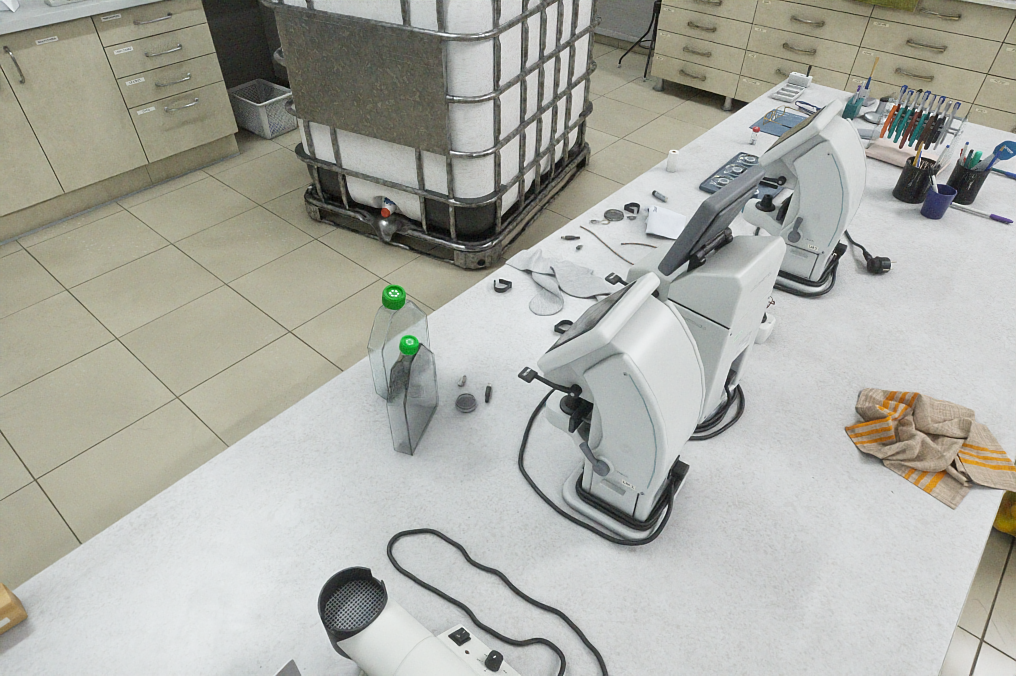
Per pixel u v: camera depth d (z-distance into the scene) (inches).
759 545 37.95
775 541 38.15
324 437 43.92
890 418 43.38
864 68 134.36
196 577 36.34
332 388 47.37
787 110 85.86
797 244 54.42
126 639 33.76
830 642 33.76
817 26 136.22
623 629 34.24
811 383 47.92
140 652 33.27
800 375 48.54
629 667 32.80
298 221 120.87
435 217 106.60
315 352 93.99
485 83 90.84
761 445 43.53
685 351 33.80
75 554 37.37
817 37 137.58
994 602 66.29
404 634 28.65
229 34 148.38
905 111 73.30
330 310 101.20
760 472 41.87
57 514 73.58
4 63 101.74
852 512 39.65
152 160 125.54
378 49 90.53
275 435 44.04
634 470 34.98
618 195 68.75
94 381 89.44
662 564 37.03
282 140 146.85
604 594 35.68
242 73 154.73
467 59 87.53
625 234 63.04
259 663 32.88
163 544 37.87
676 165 73.95
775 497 40.44
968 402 46.54
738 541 38.14
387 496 40.40
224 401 86.71
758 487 41.00
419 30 85.93
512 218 112.84
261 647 33.48
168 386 88.78
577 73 118.85
